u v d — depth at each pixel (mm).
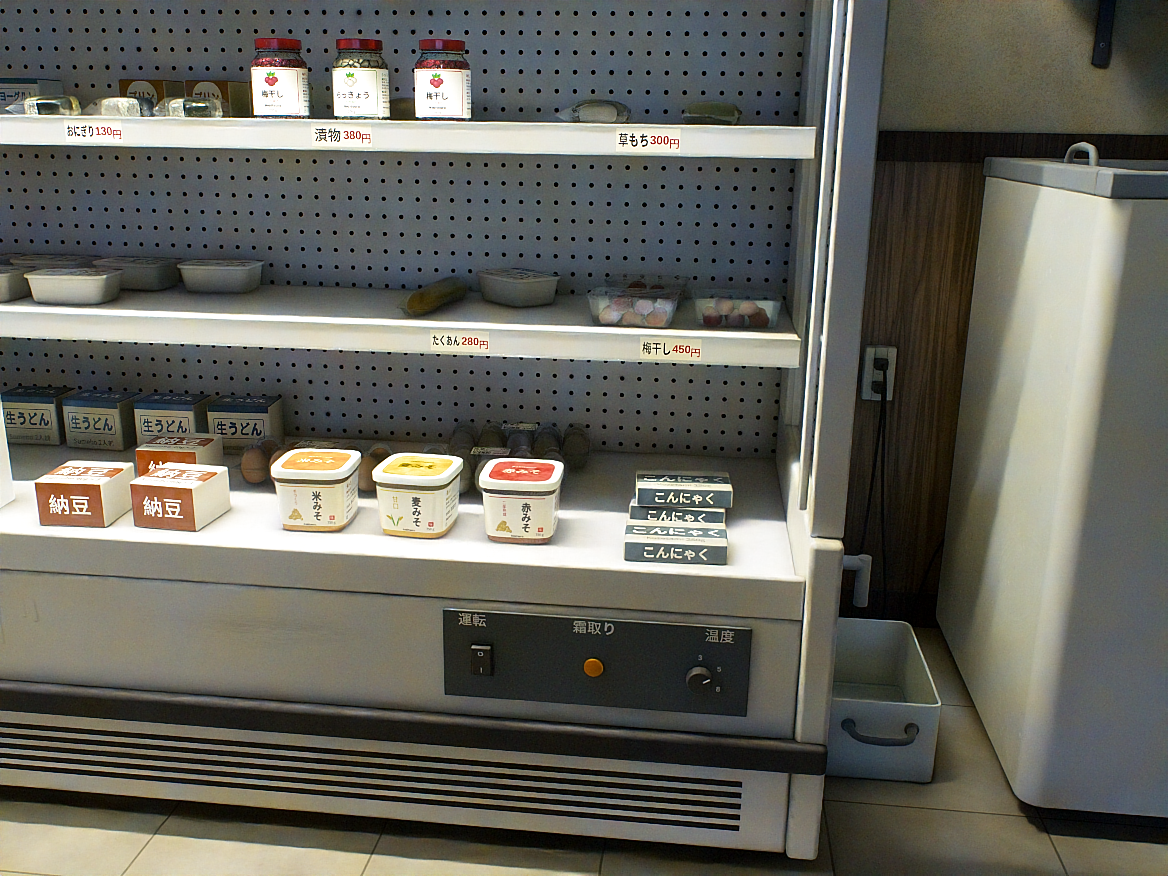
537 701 1360
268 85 1529
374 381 1959
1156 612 1373
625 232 1833
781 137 1415
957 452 1918
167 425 1881
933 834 1476
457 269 1884
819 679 1299
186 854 1413
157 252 1940
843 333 1202
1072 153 1561
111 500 1554
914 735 1541
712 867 1403
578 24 1750
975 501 1777
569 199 1828
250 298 1781
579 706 1359
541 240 1853
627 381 1904
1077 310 1329
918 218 1887
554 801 1400
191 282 1820
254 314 1635
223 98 1726
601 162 1805
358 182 1863
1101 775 1443
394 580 1343
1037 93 1809
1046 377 1437
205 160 1884
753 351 1497
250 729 1401
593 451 1941
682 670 1324
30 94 1765
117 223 1934
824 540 1265
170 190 1906
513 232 1855
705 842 1391
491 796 1410
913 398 1974
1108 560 1362
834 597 1268
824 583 1264
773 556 1478
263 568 1360
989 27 1791
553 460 1712
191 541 1366
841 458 1241
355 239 1891
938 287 1915
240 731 1429
